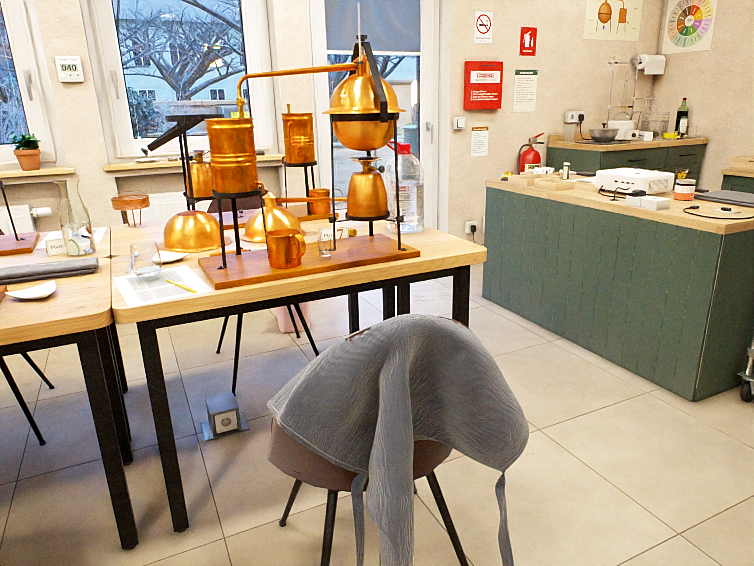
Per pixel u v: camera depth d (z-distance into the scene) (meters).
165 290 1.457
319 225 2.198
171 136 2.022
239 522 1.663
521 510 1.684
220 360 2.729
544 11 3.925
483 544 1.559
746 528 1.594
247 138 1.503
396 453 0.916
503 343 2.844
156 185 3.223
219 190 1.530
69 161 2.894
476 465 1.897
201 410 2.282
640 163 3.998
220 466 1.924
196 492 1.797
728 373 2.307
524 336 2.922
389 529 0.918
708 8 4.074
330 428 0.957
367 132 1.591
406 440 0.923
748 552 1.510
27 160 2.789
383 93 1.548
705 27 4.116
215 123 1.466
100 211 3.024
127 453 1.924
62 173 2.865
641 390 2.356
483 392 0.993
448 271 1.802
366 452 1.042
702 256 2.110
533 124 4.159
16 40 2.751
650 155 4.021
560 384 2.422
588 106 4.347
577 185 2.987
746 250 2.115
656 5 4.367
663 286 2.288
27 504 1.760
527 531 1.602
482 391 0.992
